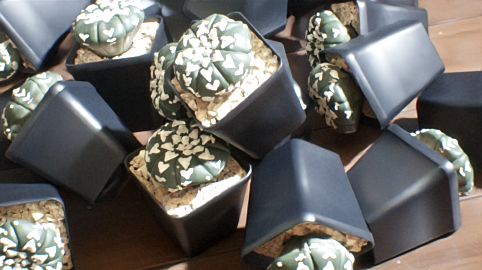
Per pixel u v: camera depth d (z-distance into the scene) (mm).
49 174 811
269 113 758
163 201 782
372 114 916
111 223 866
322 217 737
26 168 851
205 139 775
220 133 744
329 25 943
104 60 855
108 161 803
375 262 805
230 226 830
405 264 809
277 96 750
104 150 803
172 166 764
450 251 817
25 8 888
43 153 811
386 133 827
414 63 886
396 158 808
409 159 803
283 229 738
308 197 743
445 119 877
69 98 807
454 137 880
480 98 857
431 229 813
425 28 972
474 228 835
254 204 778
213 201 778
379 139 826
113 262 831
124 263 829
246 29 736
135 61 852
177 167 763
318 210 740
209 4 938
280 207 752
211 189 789
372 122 914
